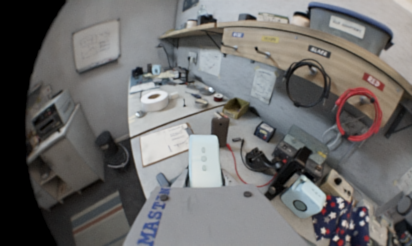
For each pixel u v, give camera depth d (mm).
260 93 592
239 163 380
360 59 135
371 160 291
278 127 596
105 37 452
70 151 307
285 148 392
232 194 75
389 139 217
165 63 1221
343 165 397
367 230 135
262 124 503
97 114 771
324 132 395
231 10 482
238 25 293
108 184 710
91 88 591
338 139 391
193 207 57
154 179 266
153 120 454
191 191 73
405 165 155
